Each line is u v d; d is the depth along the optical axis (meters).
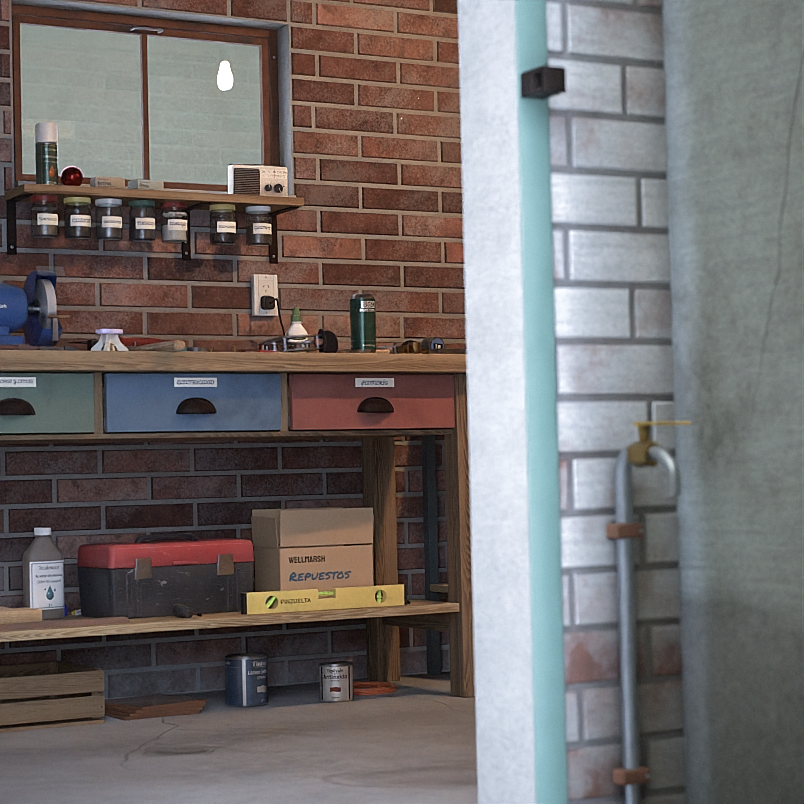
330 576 4.994
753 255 2.442
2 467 4.956
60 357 4.392
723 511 2.497
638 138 2.578
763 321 2.425
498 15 2.529
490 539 2.552
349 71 5.489
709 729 2.525
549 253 2.498
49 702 4.522
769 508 2.416
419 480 5.541
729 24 2.483
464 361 4.910
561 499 2.494
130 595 4.663
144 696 4.854
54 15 5.156
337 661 4.970
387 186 5.540
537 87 2.466
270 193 5.227
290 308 5.365
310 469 5.381
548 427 2.485
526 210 2.483
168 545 4.732
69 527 5.028
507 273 2.512
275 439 5.155
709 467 2.523
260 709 4.786
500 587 2.530
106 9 5.190
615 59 2.568
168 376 4.578
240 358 4.609
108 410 4.501
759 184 2.431
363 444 5.408
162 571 4.715
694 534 2.551
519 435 2.487
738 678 2.472
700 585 2.540
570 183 2.522
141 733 4.392
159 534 5.149
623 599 2.511
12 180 5.002
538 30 2.505
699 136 2.539
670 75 2.594
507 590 2.515
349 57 5.498
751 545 2.448
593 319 2.530
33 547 4.712
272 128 5.454
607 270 2.545
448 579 4.992
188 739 4.273
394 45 5.564
